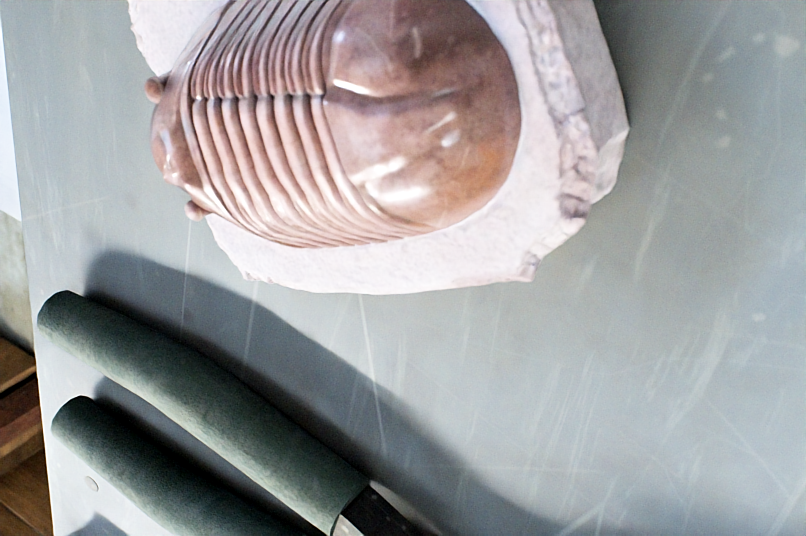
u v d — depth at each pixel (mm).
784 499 163
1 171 430
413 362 200
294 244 166
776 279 146
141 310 250
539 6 128
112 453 266
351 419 221
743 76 135
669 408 168
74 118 229
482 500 208
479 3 131
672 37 138
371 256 165
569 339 174
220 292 227
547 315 174
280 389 231
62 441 275
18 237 2104
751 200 143
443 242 154
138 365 233
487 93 131
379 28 130
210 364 234
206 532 249
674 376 165
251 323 226
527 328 178
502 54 132
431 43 129
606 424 178
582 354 174
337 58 133
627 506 184
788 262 144
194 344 243
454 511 215
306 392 226
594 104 139
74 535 341
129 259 243
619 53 144
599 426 179
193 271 230
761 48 132
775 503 165
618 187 154
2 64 392
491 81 131
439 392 200
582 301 169
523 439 192
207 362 234
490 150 135
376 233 154
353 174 138
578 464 187
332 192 143
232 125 148
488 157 136
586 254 164
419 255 159
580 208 139
